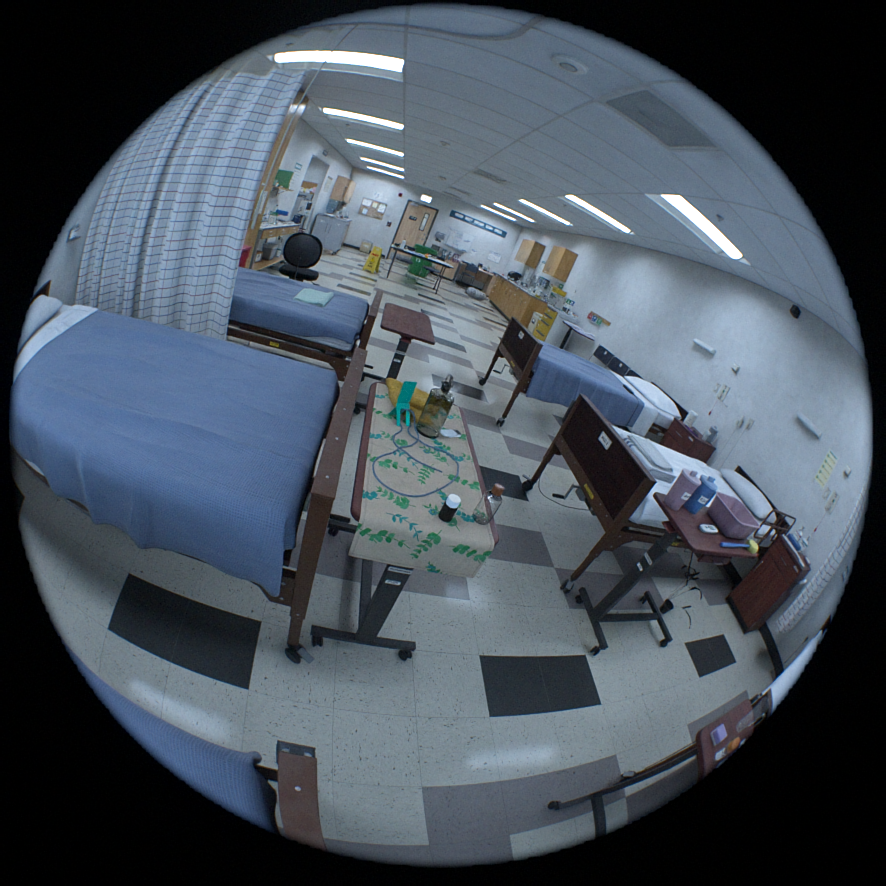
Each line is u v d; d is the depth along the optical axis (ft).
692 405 12.750
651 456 6.737
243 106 4.247
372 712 3.632
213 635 3.599
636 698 4.727
